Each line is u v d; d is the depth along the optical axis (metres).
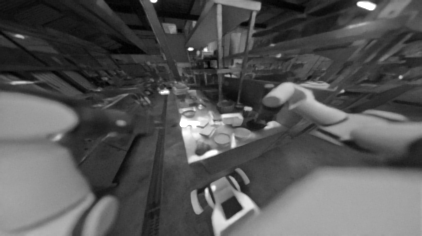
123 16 3.539
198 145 0.438
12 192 0.106
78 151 0.745
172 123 2.008
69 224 0.125
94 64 4.935
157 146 1.431
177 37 1.689
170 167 1.111
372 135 0.168
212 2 0.394
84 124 0.151
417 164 0.079
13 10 1.259
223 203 0.386
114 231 0.682
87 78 2.353
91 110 0.161
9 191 0.105
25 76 1.351
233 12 0.460
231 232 0.257
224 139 0.438
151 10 1.298
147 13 1.305
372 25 0.267
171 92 4.676
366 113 0.222
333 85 0.388
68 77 1.902
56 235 0.116
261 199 0.815
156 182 1.037
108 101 1.304
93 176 0.755
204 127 0.606
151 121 0.290
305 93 0.281
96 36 2.474
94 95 1.460
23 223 0.112
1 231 0.106
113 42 3.125
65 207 0.135
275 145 1.177
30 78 1.390
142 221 0.722
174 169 1.087
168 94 4.328
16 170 0.106
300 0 3.029
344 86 0.432
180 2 2.925
